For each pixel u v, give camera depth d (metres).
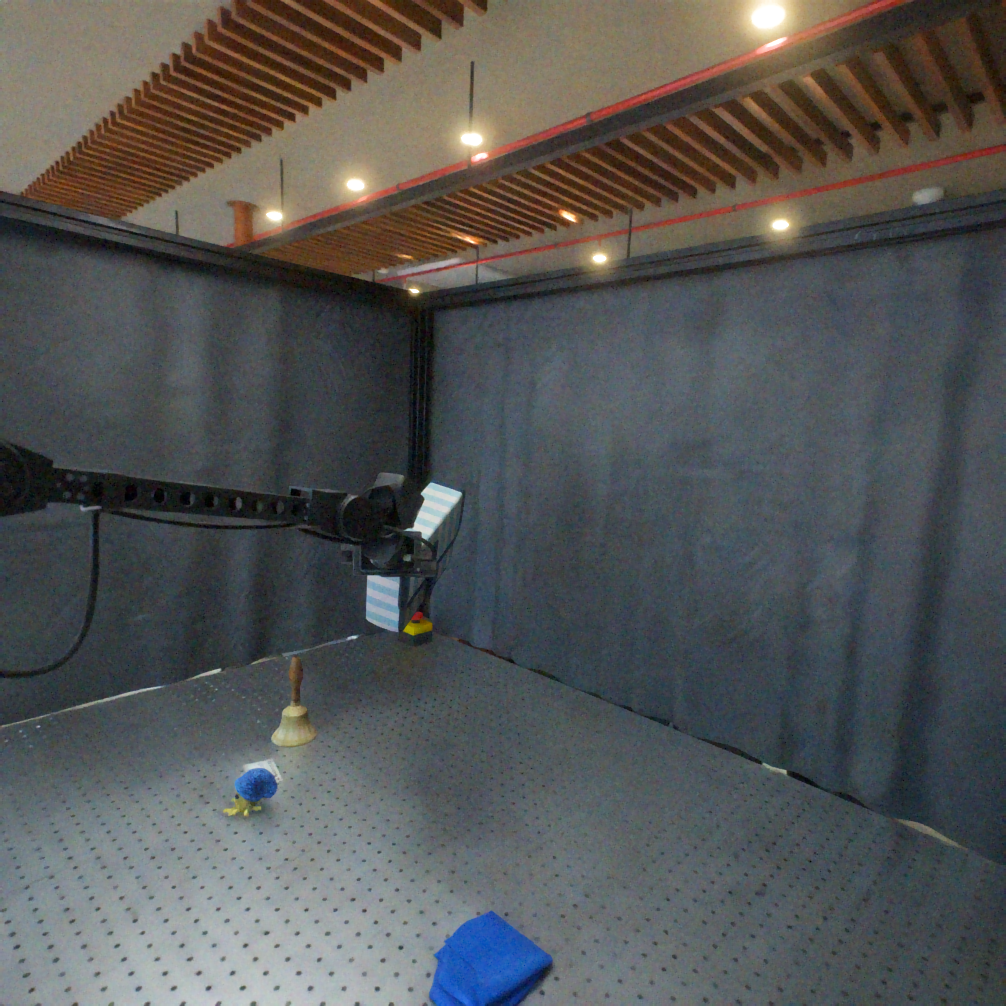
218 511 0.703
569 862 0.911
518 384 1.579
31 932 0.767
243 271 1.399
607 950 0.767
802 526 1.133
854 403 1.070
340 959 0.738
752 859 0.941
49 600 1.260
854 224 1.002
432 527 1.130
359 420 1.700
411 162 3.627
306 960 0.735
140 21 2.496
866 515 1.063
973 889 0.913
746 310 1.175
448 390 1.749
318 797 1.036
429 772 1.120
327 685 1.458
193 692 1.398
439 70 2.681
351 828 0.963
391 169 3.743
